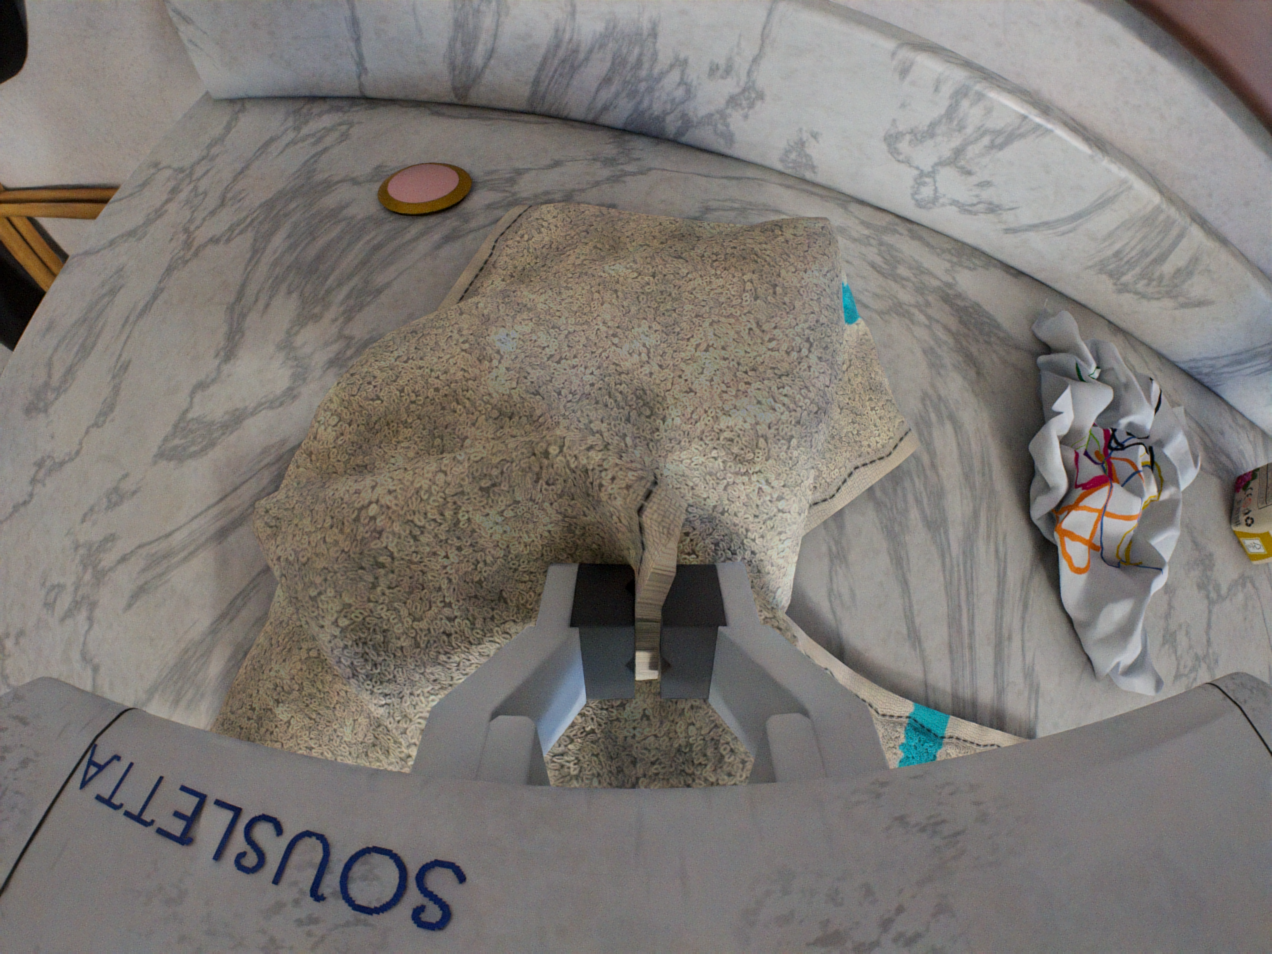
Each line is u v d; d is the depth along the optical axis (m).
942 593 0.141
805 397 0.112
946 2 0.121
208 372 0.138
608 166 0.179
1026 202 0.156
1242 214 0.126
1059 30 0.111
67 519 0.117
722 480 0.113
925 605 0.139
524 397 0.115
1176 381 0.189
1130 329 0.186
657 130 0.181
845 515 0.145
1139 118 0.123
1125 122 0.128
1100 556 0.139
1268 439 0.194
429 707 0.080
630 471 0.080
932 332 0.171
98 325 0.139
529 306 0.122
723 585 0.083
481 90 0.175
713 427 0.114
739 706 0.075
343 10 0.140
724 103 0.163
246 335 0.144
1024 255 0.179
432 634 0.083
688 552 0.113
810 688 0.063
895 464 0.140
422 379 0.111
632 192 0.176
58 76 0.170
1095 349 0.166
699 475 0.113
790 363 0.113
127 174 0.274
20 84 0.165
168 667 0.110
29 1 0.108
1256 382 0.168
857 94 0.144
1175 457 0.160
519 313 0.121
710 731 0.088
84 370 0.133
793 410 0.112
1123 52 0.104
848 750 0.054
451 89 0.176
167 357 0.138
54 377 0.130
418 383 0.111
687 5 0.130
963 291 0.180
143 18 0.149
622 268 0.124
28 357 0.131
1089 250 0.162
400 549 0.078
